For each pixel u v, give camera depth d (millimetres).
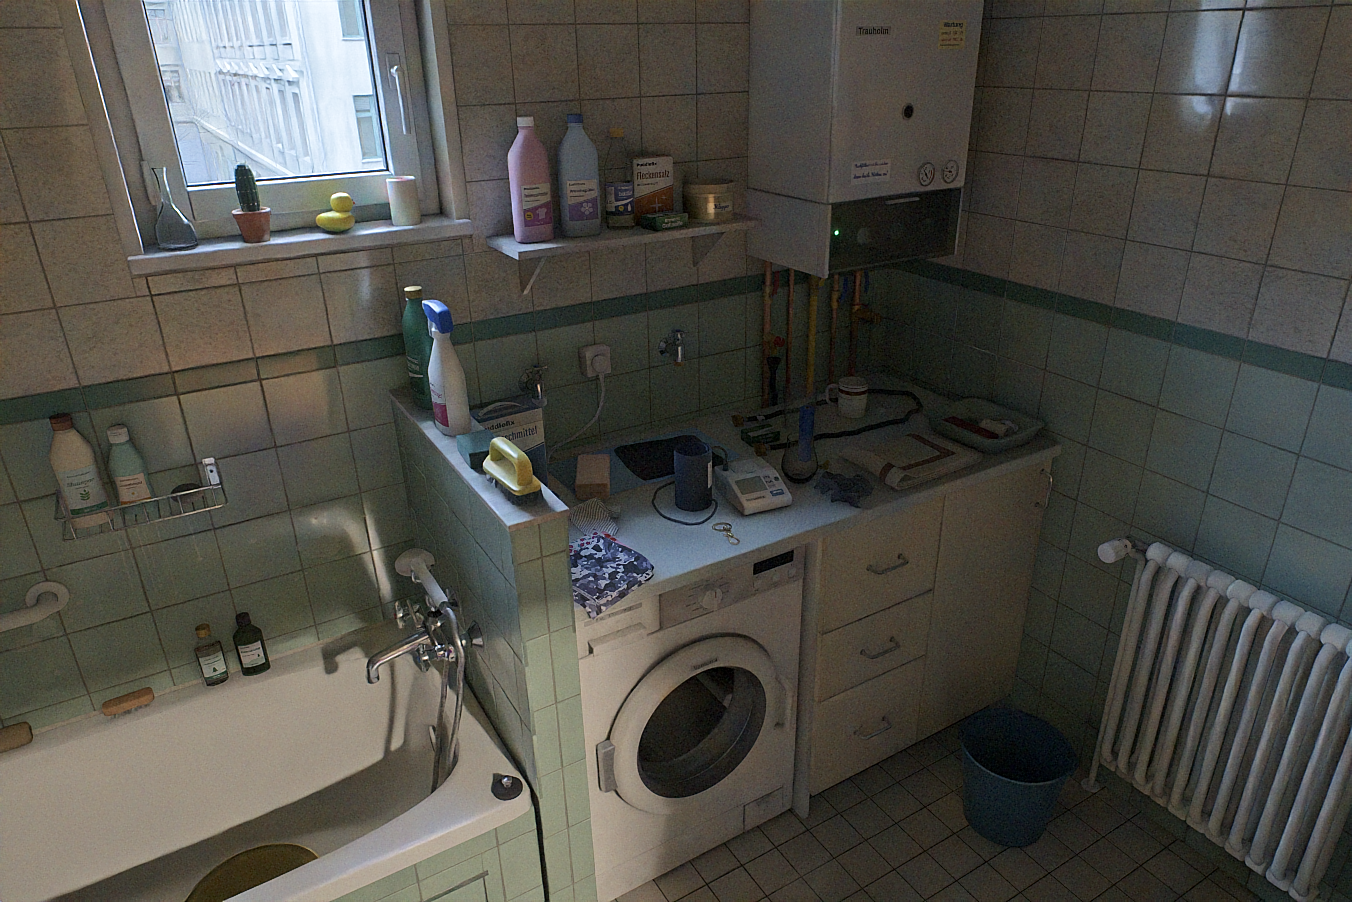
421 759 2089
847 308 2633
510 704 1703
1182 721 2170
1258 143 1734
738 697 2159
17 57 1482
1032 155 2167
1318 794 1864
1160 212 1930
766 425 2346
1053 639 2457
